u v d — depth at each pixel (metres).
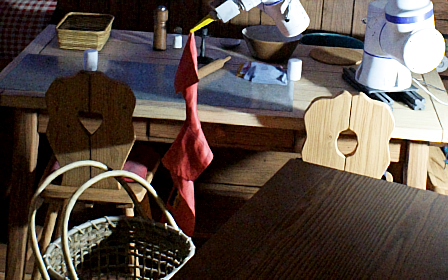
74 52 3.592
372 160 3.068
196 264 1.721
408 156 3.180
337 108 3.004
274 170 4.169
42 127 3.240
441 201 2.044
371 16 3.245
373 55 3.284
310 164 2.183
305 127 3.042
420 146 3.165
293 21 2.936
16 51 4.261
